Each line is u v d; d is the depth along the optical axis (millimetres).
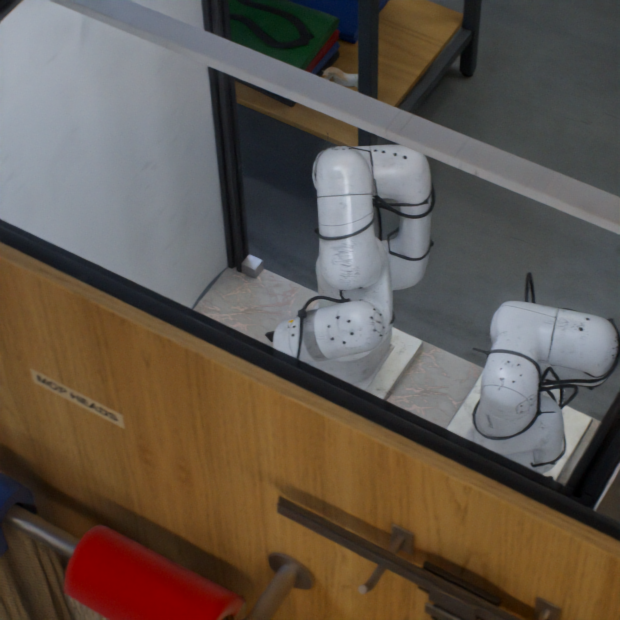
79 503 1754
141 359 1432
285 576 1561
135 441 1562
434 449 1328
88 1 1883
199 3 2423
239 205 2784
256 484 1486
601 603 1302
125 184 2456
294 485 1446
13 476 1802
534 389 2205
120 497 1680
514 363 2196
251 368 1358
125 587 1539
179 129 2538
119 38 2267
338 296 2560
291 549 1545
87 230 2414
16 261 1436
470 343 3735
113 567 1545
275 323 2830
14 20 2021
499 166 1708
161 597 1525
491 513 1294
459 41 4115
